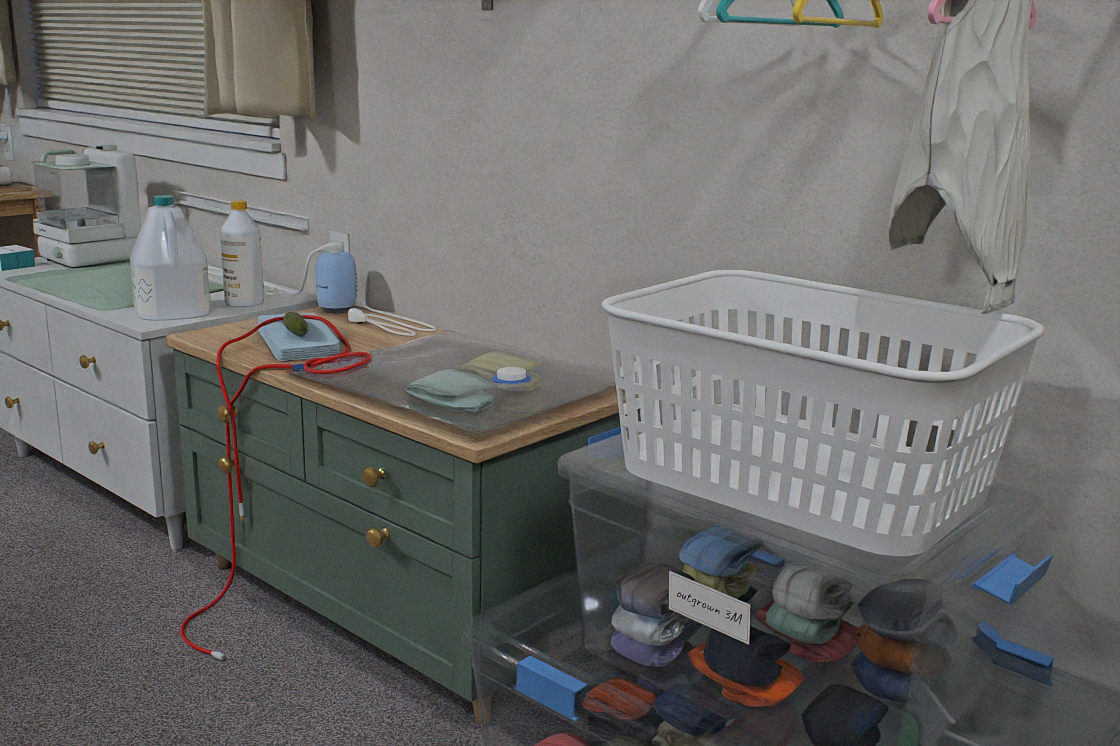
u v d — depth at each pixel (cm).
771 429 125.2
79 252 276.0
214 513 223.6
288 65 236.9
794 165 169.6
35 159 350.6
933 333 142.8
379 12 226.9
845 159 163.7
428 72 220.6
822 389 119.1
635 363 145.9
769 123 171.1
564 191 202.4
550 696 146.8
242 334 221.6
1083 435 148.5
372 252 244.3
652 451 138.2
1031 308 149.7
